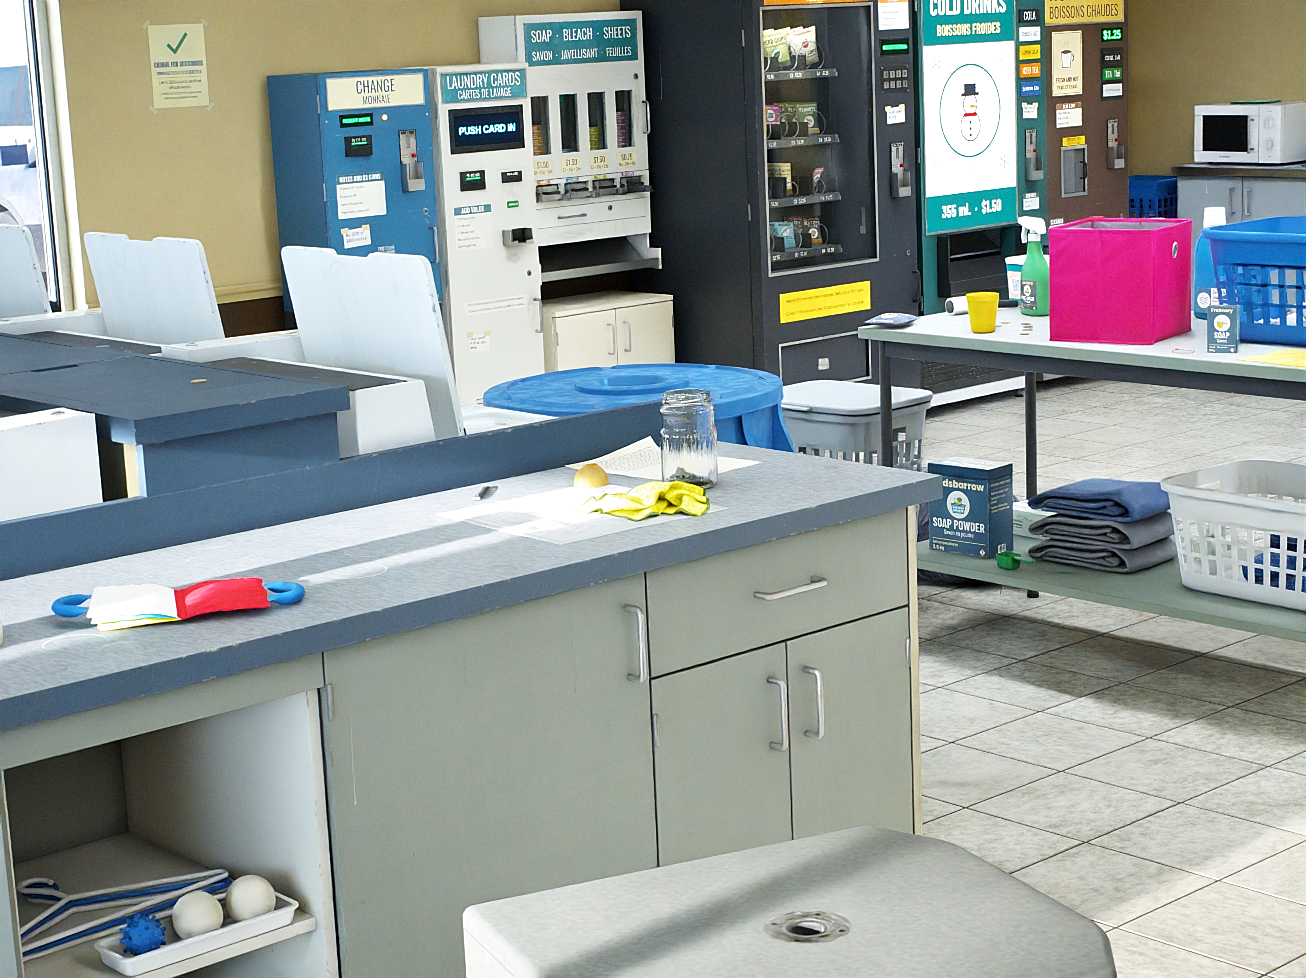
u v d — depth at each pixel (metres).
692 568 3.654
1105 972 2.450
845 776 3.949
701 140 9.018
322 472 3.852
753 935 2.583
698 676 3.691
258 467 3.770
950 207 9.588
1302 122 10.503
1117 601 5.763
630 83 9.081
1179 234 5.759
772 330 8.968
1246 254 5.583
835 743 3.922
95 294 7.938
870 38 9.138
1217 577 5.712
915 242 9.444
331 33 8.435
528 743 3.475
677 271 9.245
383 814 3.312
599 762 3.574
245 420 3.727
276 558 3.562
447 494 3.991
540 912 2.678
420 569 3.448
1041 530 6.157
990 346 5.895
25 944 3.247
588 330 8.932
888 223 9.326
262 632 3.125
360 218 8.159
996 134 9.723
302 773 3.265
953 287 9.555
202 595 3.261
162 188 8.058
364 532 3.719
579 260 9.112
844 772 3.946
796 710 3.850
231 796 3.427
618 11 9.017
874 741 3.987
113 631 3.165
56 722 2.952
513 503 3.886
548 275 8.862
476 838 3.431
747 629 3.751
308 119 8.068
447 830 3.393
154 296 4.794
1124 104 10.392
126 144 7.947
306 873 3.302
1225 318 5.486
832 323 9.182
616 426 4.266
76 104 7.807
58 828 3.611
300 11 8.338
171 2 7.995
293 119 8.137
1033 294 6.273
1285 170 10.287
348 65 8.499
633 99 9.101
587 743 3.553
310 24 8.372
